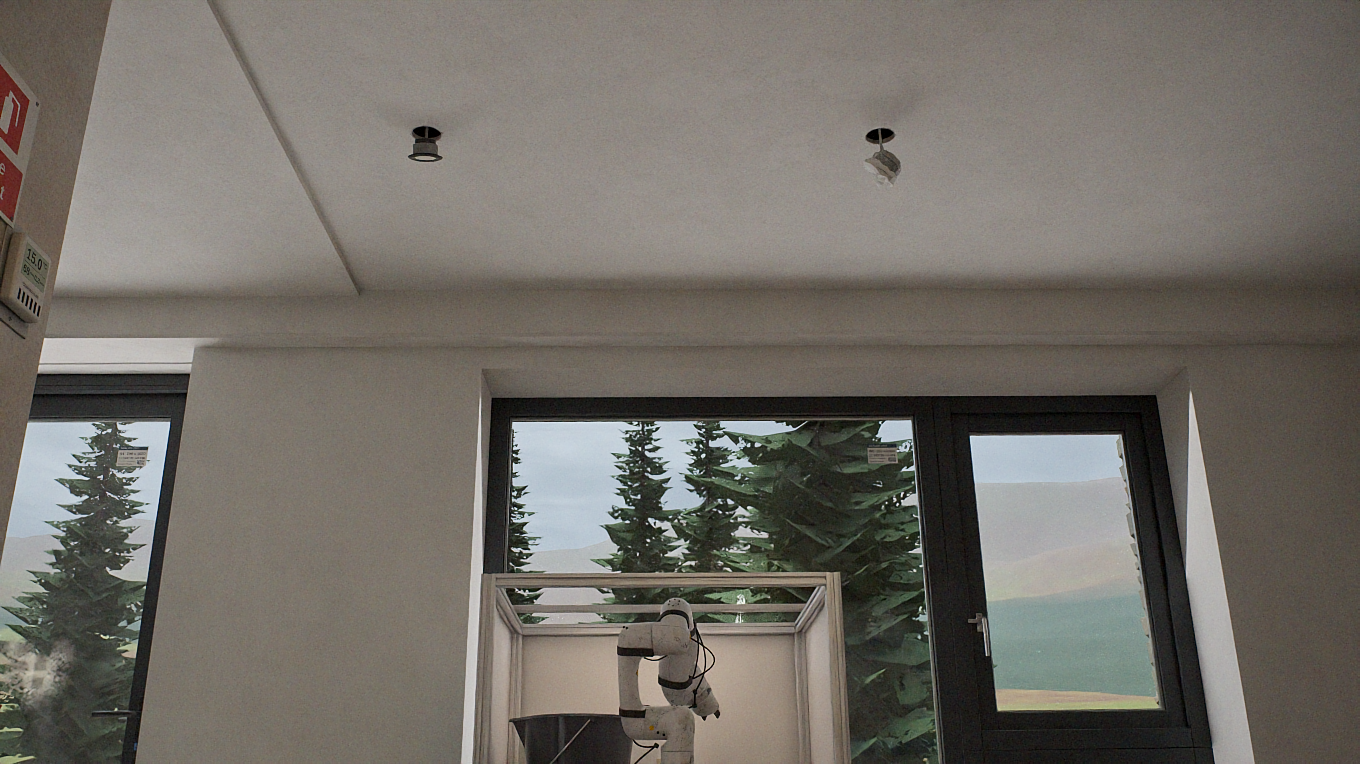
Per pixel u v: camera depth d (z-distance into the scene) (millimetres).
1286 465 3810
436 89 2893
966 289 3931
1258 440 3839
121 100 2883
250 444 3791
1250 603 3648
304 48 2740
